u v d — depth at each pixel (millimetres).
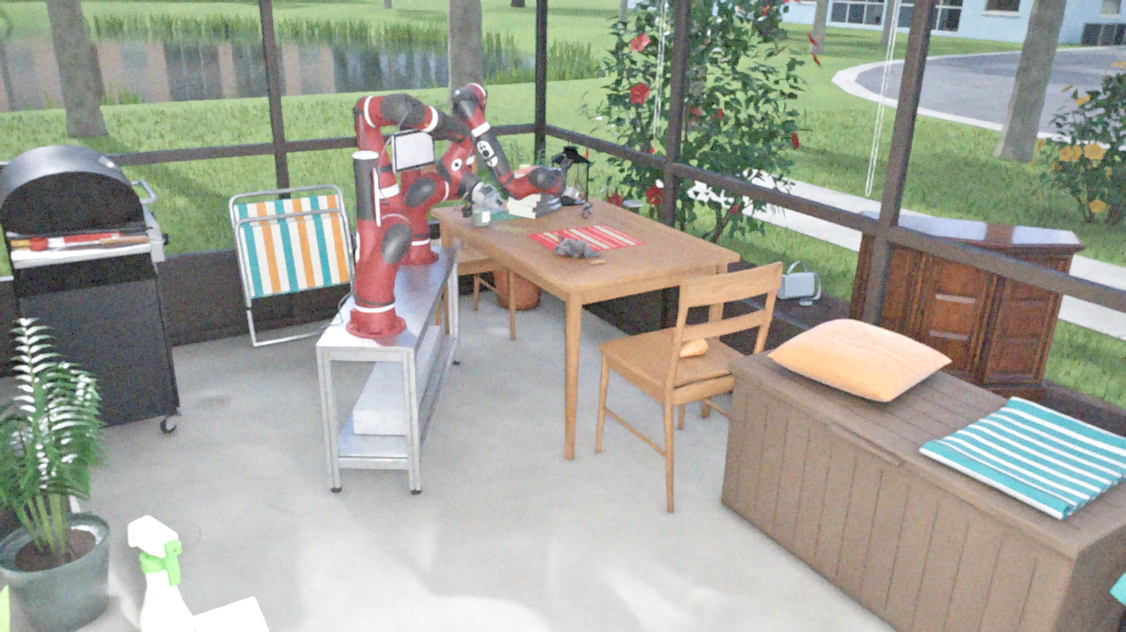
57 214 2965
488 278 5068
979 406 2577
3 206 2873
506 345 4320
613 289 3155
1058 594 2014
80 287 3079
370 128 2907
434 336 3767
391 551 2761
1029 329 3746
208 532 2832
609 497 3077
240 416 3571
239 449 3326
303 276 4290
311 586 2595
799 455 2664
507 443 3415
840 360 2614
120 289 3152
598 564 2724
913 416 2508
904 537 2371
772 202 3436
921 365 2640
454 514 2958
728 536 2877
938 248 2833
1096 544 1980
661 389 2901
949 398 2623
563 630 2445
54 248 2829
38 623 2362
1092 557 2020
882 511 2421
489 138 3405
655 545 2822
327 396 2927
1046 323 3744
